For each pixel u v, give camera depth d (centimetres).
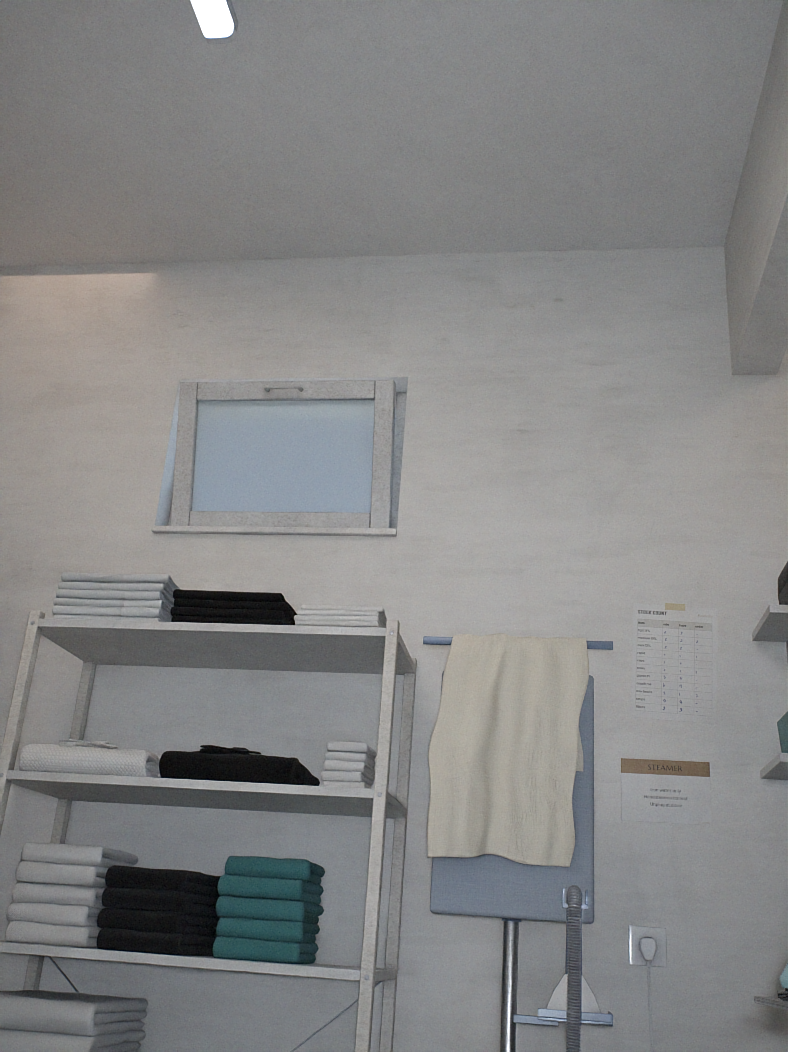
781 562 270.4
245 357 317.4
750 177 266.9
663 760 255.5
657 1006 235.6
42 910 232.3
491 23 240.8
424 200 299.3
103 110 275.1
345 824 260.4
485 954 244.7
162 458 307.9
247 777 231.7
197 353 320.3
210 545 294.9
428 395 303.6
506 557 281.3
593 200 294.3
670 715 259.4
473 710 227.0
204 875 235.6
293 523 298.4
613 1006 236.8
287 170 291.6
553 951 242.9
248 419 307.0
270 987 248.4
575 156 278.7
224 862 261.0
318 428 303.4
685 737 257.1
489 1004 240.5
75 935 229.2
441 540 285.8
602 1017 197.0
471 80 256.9
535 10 236.6
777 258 243.5
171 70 260.6
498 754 226.3
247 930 225.7
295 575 287.8
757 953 236.9
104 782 234.8
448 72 255.1
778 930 238.1
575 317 306.7
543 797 222.1
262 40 249.9
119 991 252.8
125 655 272.8
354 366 310.8
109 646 265.2
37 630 251.8
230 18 240.0
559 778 223.3
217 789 230.7
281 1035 244.1
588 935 243.2
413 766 263.6
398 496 302.5
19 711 244.1
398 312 315.9
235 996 248.8
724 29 237.9
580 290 309.9
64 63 260.9
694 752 255.4
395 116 269.8
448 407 301.1
